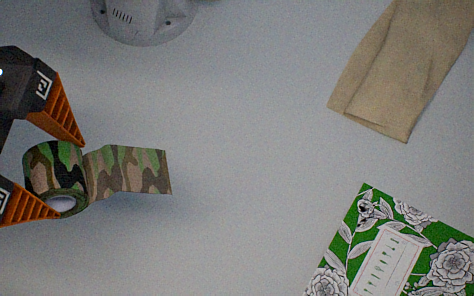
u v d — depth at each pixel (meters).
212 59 0.970
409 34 0.965
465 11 0.986
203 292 0.845
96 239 0.870
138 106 0.942
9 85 0.581
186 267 0.857
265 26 0.991
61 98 0.719
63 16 0.996
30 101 0.585
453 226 0.878
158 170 0.764
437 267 0.845
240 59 0.970
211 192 0.894
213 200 0.890
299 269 0.856
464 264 0.846
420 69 0.940
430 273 0.842
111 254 0.863
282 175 0.903
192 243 0.868
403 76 0.930
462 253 0.851
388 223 0.865
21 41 0.980
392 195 0.893
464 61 0.969
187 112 0.938
